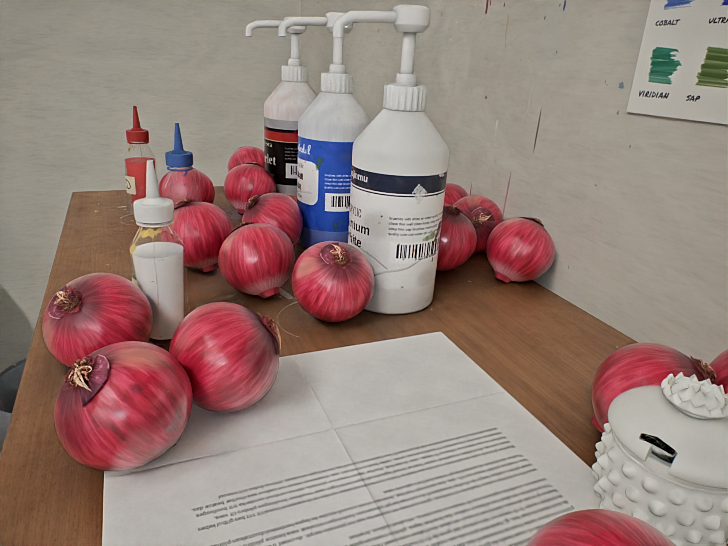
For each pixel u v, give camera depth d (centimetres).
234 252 54.6
